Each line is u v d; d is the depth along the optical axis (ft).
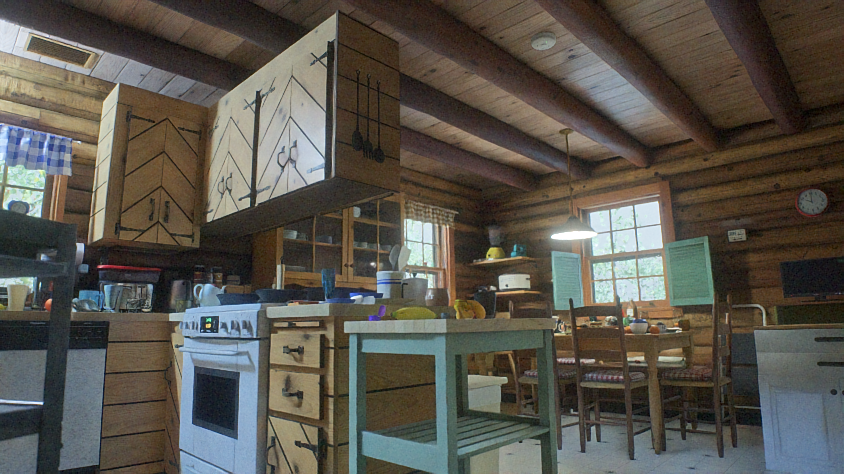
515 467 9.411
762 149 12.812
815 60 9.740
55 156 9.191
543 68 10.167
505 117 12.601
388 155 7.647
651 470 8.907
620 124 13.098
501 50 9.299
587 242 16.293
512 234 18.185
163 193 9.545
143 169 9.329
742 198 13.049
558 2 7.248
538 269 17.204
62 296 3.329
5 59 8.917
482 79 10.610
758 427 12.001
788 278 11.543
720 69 10.177
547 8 7.430
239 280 11.116
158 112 9.726
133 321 8.197
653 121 12.904
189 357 7.577
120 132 9.178
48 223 3.259
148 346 8.313
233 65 9.681
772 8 8.091
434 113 11.081
